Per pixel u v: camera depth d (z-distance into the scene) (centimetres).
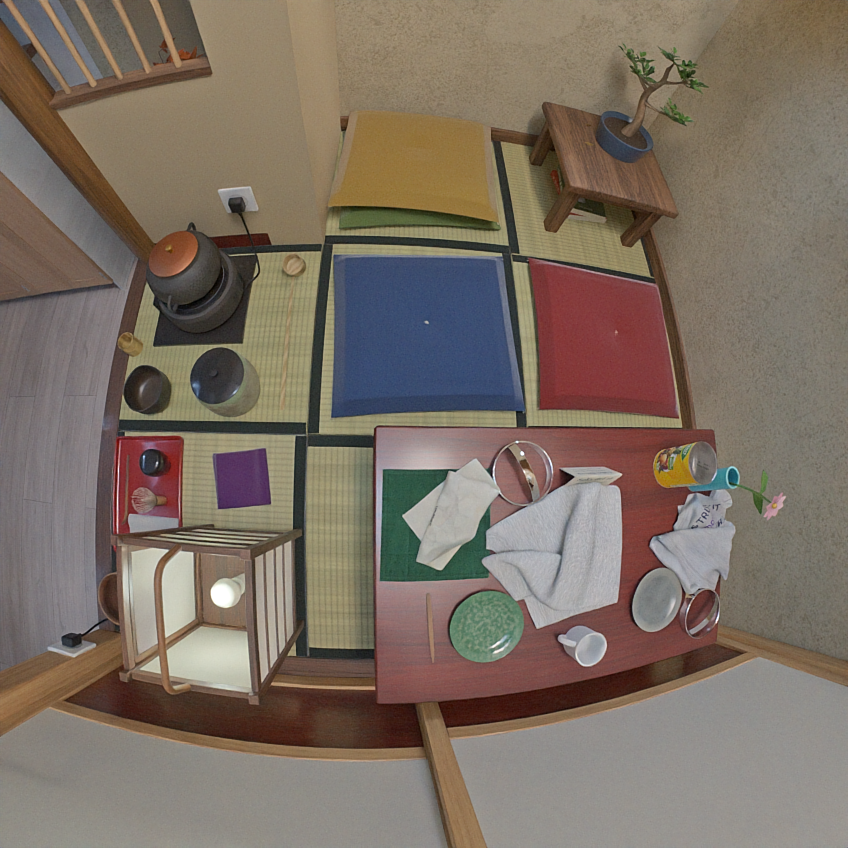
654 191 90.0
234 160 68.1
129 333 85.8
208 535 66.2
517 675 56.9
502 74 90.5
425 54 84.8
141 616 50.6
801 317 60.0
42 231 86.5
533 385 99.3
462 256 99.8
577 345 95.3
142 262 95.4
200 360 78.5
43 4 26.6
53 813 23.7
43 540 111.0
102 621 73.6
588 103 96.9
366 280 93.1
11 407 118.8
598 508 61.8
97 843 22.2
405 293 93.1
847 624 44.2
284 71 48.8
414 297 93.1
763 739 33.6
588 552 57.3
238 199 78.0
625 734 45.3
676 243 100.3
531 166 115.9
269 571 59.8
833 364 52.9
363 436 92.5
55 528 112.8
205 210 82.4
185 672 48.8
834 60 36.8
